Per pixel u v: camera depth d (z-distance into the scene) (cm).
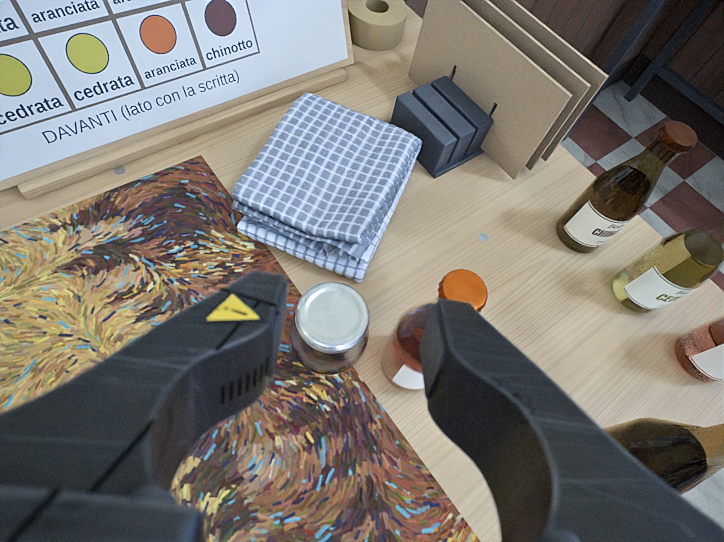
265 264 46.6
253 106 55.3
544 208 56.1
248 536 35.2
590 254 53.7
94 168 48.0
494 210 54.8
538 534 6.9
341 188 45.0
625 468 7.8
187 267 45.2
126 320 41.8
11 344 39.3
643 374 47.1
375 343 44.4
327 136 47.3
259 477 37.2
